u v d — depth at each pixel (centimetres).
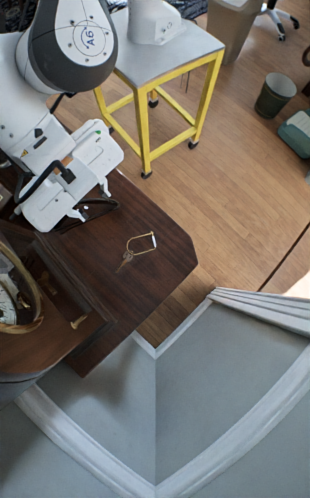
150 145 129.9
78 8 14.4
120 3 151.4
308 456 17.7
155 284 44.5
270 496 16.8
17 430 23.7
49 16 14.0
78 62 17.3
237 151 127.2
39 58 16.3
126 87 136.7
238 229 121.6
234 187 124.6
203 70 136.3
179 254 45.0
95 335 41.3
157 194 126.0
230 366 49.4
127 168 128.7
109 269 45.3
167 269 44.8
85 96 137.3
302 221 120.3
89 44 16.5
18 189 26.9
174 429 44.1
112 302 44.5
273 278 117.4
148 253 45.3
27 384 16.3
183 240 45.3
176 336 106.4
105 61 18.8
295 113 120.6
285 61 135.9
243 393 37.5
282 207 121.9
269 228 120.8
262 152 126.6
